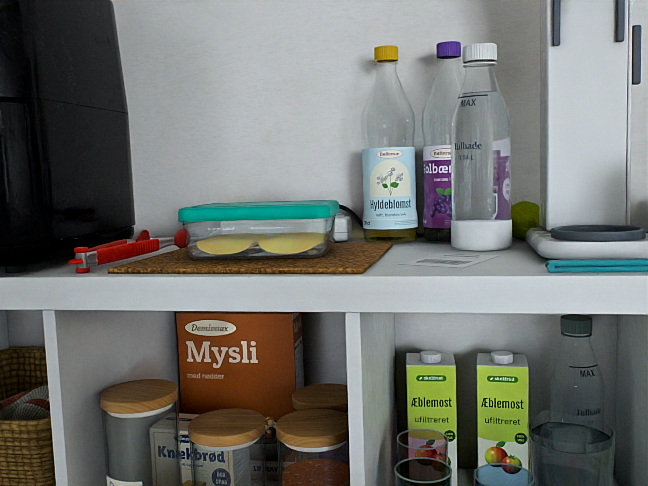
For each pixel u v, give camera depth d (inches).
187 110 44.23
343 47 41.83
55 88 32.49
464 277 26.64
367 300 27.49
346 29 41.67
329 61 42.09
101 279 29.72
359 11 41.40
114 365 35.66
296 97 42.74
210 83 43.73
